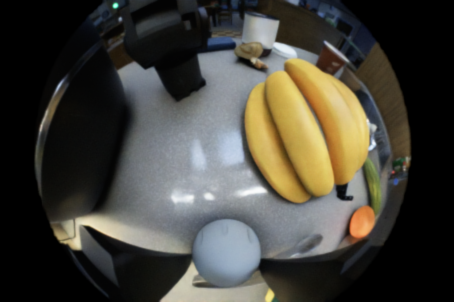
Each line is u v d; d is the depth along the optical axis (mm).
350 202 102
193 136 141
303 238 97
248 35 157
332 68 147
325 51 130
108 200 114
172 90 143
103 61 61
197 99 159
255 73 176
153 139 142
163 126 147
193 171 129
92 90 56
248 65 184
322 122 74
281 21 617
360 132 53
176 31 55
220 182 125
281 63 192
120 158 134
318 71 67
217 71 178
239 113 150
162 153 136
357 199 101
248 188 122
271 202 117
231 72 177
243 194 121
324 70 171
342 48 1525
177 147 138
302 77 81
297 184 91
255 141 106
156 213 113
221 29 2128
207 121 147
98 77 60
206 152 135
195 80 143
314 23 469
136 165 131
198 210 116
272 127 105
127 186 122
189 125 146
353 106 56
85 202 61
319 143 63
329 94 59
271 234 104
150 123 150
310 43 793
